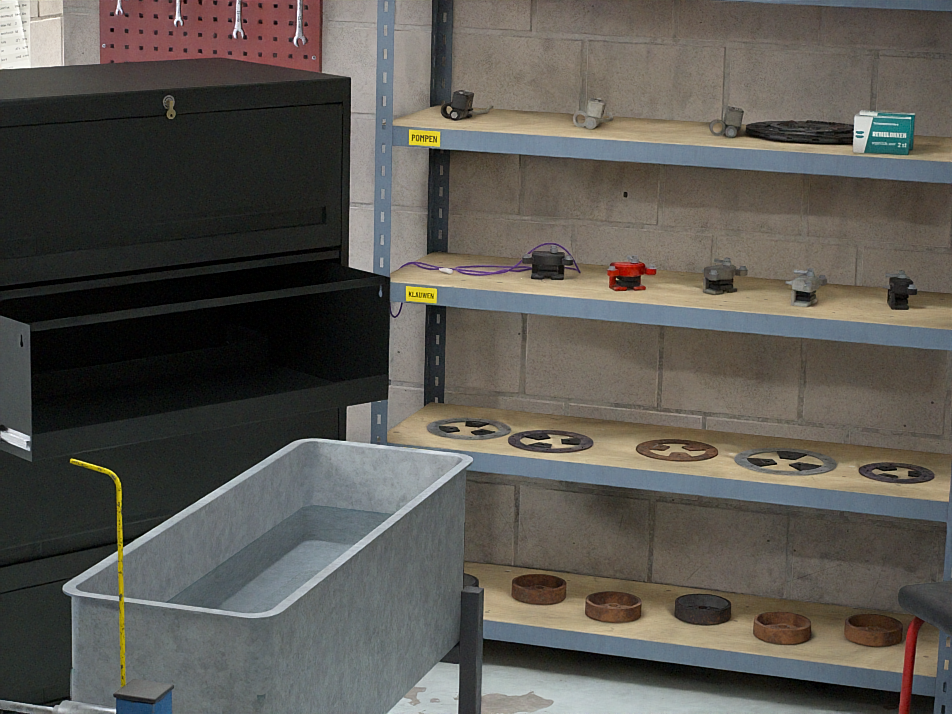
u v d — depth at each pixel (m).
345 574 3.503
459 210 5.547
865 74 5.194
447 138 5.092
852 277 5.292
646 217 5.409
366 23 5.525
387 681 3.734
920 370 5.287
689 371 5.450
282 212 4.958
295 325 5.199
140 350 5.341
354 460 4.113
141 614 3.271
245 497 3.887
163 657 3.274
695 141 4.978
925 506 4.936
